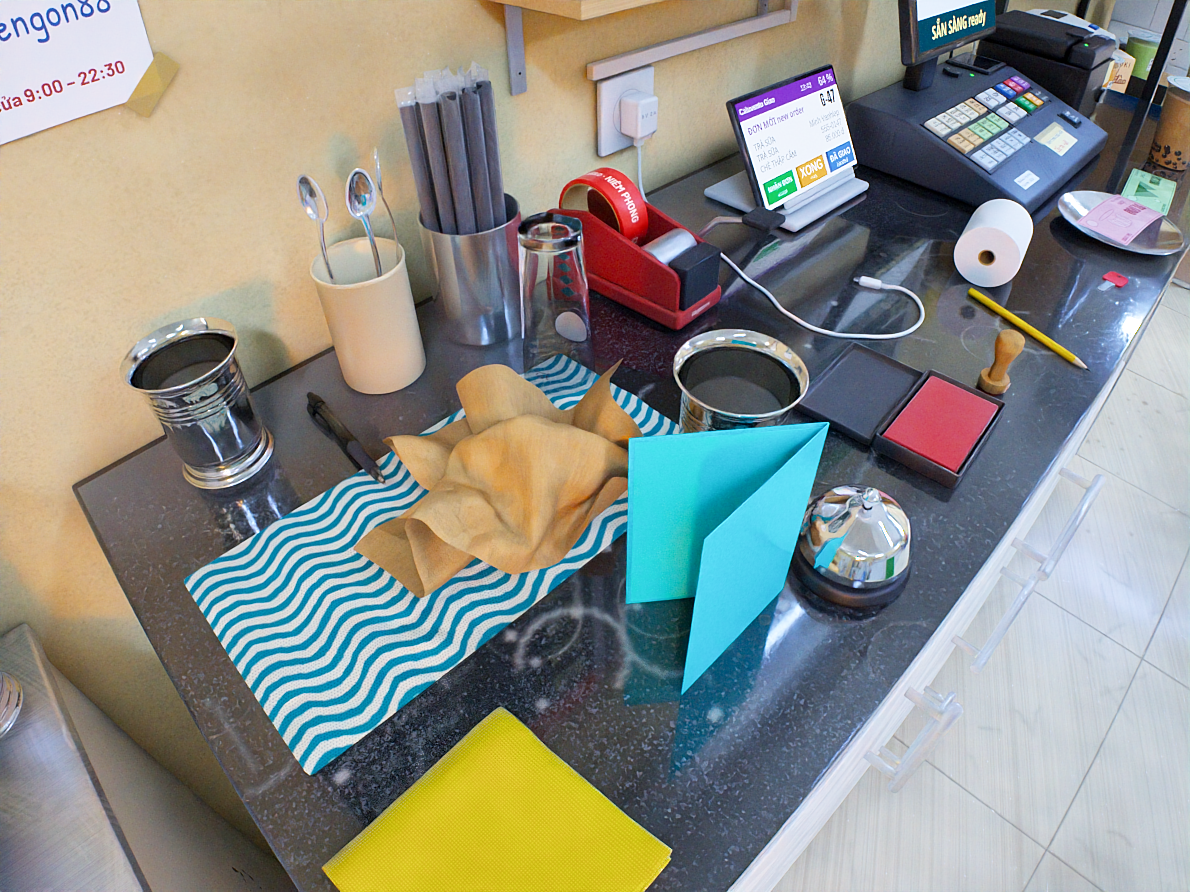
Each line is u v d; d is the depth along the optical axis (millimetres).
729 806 380
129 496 550
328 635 459
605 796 386
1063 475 713
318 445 588
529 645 455
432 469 534
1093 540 1600
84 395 538
